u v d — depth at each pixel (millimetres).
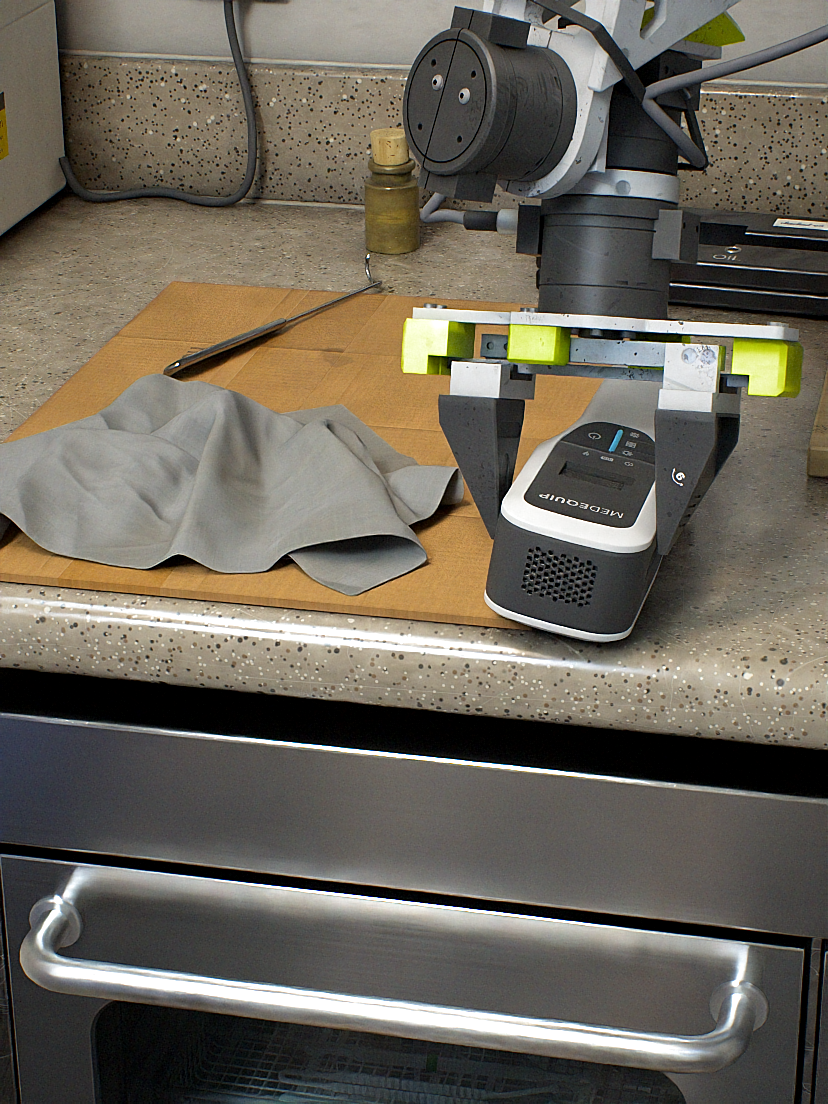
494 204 1613
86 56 1650
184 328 1398
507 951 1109
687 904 1075
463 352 1058
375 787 1088
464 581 1080
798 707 1013
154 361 1347
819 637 1037
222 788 1107
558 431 1245
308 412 1270
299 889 1122
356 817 1096
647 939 1089
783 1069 1100
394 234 1535
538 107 967
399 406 1280
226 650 1065
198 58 1638
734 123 1556
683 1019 1102
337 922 1124
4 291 1478
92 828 1132
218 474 1128
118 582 1083
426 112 982
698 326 1004
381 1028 1080
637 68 974
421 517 1128
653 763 1069
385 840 1098
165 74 1630
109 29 1647
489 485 1042
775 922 1069
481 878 1094
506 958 1110
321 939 1129
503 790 1074
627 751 1079
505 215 1042
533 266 1515
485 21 961
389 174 1523
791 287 1410
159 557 1100
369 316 1415
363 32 1608
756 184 1568
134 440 1162
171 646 1070
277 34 1622
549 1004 1115
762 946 1077
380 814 1093
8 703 1126
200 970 1152
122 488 1140
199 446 1172
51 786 1128
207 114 1634
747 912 1070
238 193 1629
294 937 1132
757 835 1054
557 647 1036
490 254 1538
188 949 1149
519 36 969
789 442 1242
